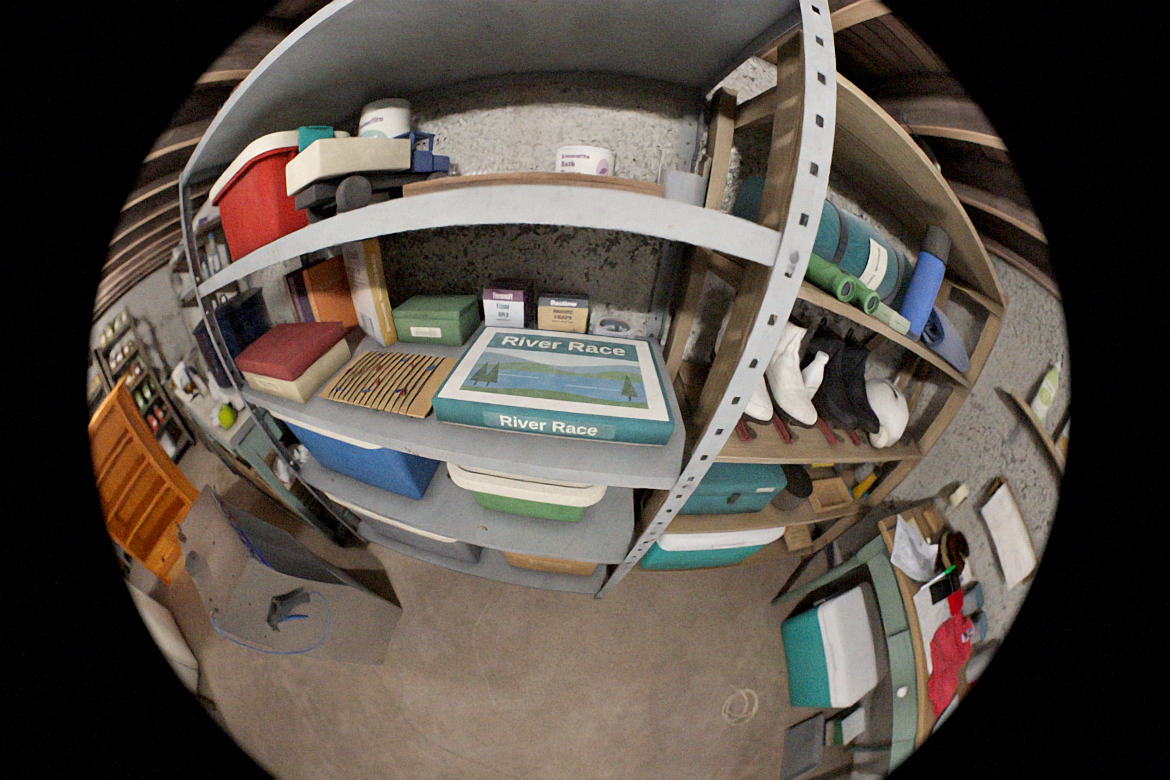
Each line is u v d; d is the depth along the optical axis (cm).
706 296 67.6
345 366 52.9
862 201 38.8
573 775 32.5
